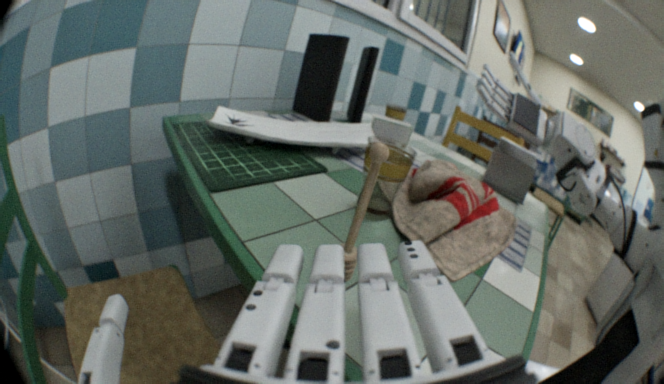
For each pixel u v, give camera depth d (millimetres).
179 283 434
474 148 1102
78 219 386
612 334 142
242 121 439
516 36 2432
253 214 255
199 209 266
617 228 234
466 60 1583
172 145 362
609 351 119
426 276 99
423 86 1313
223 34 538
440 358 53
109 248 501
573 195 344
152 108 492
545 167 3308
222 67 589
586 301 1150
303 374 51
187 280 790
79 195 378
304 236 246
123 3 272
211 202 252
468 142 1113
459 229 289
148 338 289
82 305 230
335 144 422
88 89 312
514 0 2025
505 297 212
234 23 542
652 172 162
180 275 461
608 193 266
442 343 57
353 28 821
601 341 171
